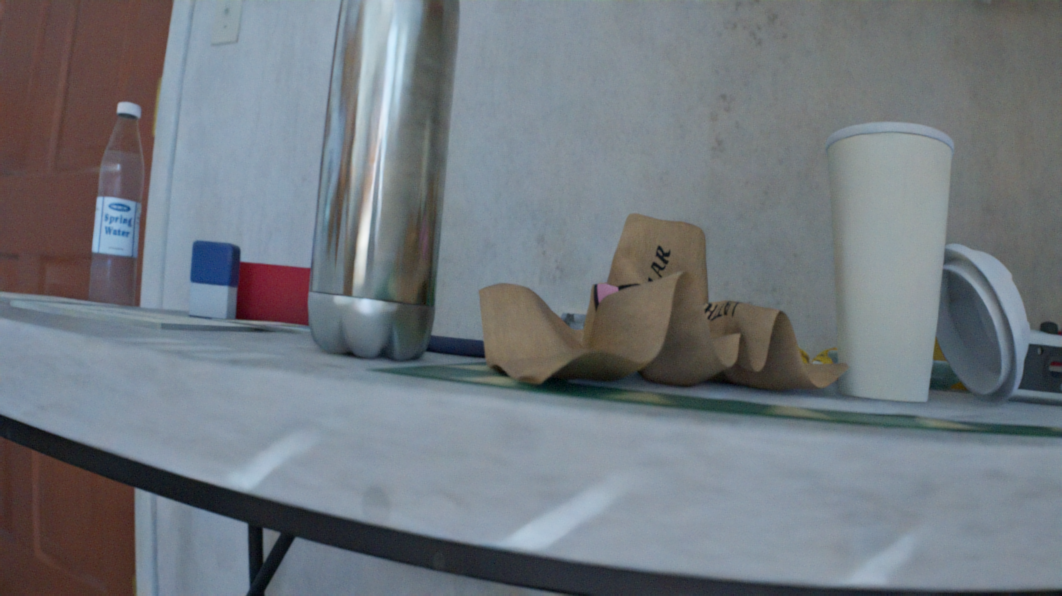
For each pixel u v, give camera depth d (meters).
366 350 0.355
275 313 0.772
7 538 1.196
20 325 0.285
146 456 0.262
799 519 0.210
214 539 1.062
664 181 0.937
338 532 0.304
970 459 0.199
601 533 0.223
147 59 1.139
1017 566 0.193
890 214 0.355
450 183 0.998
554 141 0.970
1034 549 0.192
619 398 0.272
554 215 0.966
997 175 0.839
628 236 0.432
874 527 0.205
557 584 0.283
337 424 0.243
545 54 0.978
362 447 0.241
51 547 1.166
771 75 0.912
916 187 0.350
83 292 1.154
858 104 0.886
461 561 0.291
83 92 1.180
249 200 1.070
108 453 0.336
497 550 0.289
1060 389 0.410
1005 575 0.194
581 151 0.962
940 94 0.861
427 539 0.295
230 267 0.685
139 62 1.143
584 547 0.224
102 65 1.171
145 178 1.125
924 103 0.866
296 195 1.051
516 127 0.982
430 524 0.235
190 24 1.112
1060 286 0.813
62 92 1.204
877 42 0.882
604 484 0.223
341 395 0.243
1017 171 0.833
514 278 0.974
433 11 0.364
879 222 0.359
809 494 0.210
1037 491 0.193
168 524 1.085
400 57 0.354
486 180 0.988
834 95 0.893
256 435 0.250
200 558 1.068
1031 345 0.422
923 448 0.202
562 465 0.226
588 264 0.953
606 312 0.348
